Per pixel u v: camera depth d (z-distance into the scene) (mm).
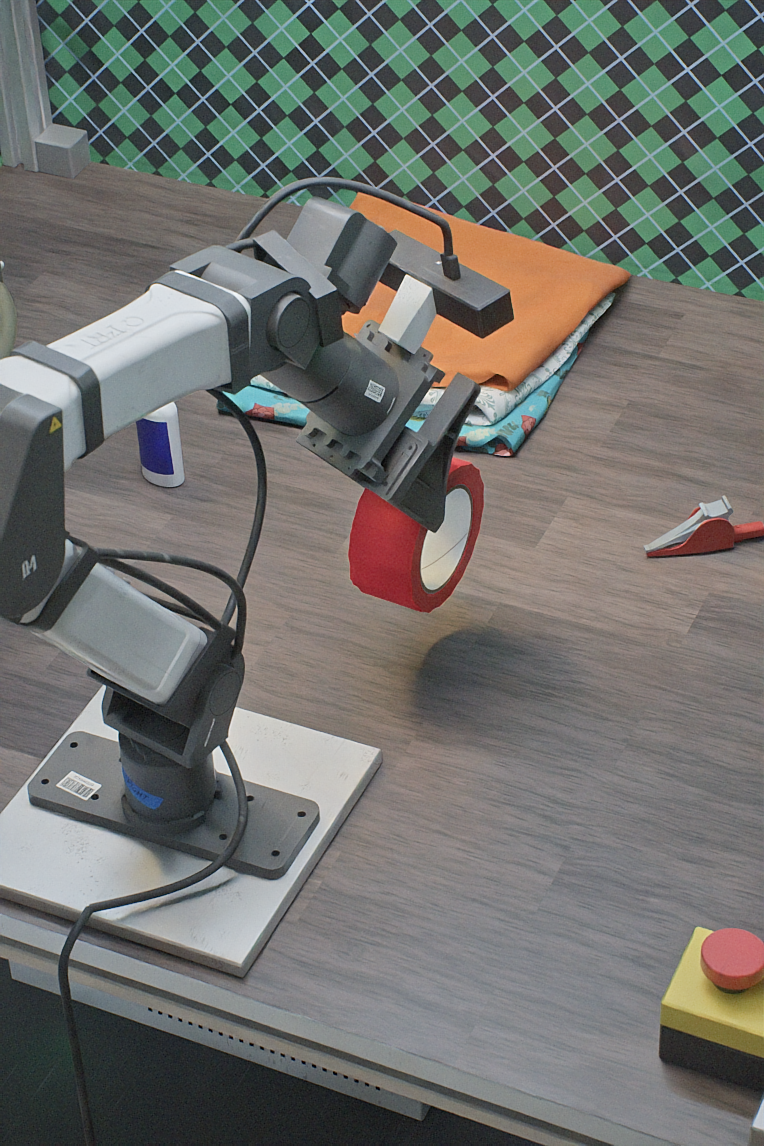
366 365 1624
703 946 1494
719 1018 1482
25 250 2297
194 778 1645
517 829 1686
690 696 1784
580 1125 1508
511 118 2181
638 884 1642
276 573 1912
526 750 1746
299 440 1721
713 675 1801
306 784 1709
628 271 2225
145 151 2385
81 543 1437
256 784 1697
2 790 1735
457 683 1804
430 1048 1541
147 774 1635
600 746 1747
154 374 1453
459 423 1662
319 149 2292
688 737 1751
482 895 1639
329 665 1825
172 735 1639
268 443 2046
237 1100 2101
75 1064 1651
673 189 2153
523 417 2033
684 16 2048
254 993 1581
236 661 1629
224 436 2056
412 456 1648
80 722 1767
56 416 1357
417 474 1649
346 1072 1599
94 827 1684
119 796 1693
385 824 1694
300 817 1670
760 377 2093
